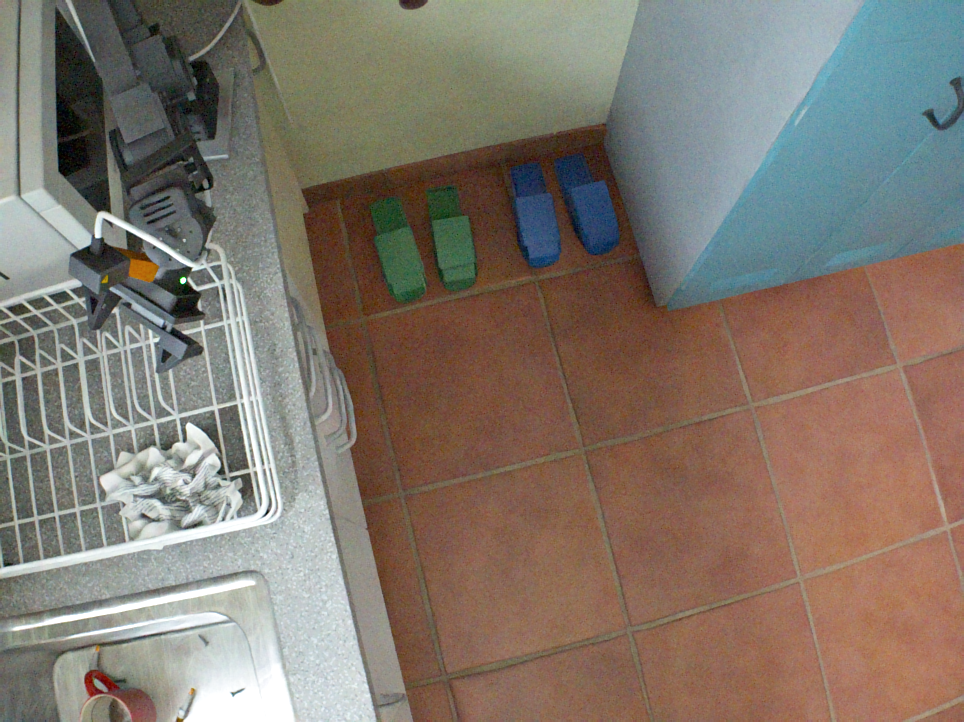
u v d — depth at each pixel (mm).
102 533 959
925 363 1966
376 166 1974
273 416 1017
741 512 1884
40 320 1049
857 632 1811
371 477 1909
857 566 1849
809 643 1808
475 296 2010
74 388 1026
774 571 1850
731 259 1634
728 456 1915
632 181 1930
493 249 2039
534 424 1936
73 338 1042
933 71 1002
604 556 1863
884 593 1832
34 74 837
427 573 1857
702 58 1339
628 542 1870
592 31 1628
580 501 1893
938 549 1854
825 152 1205
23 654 1007
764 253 1647
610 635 1823
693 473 1906
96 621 953
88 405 921
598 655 1810
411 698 1790
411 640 1821
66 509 989
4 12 859
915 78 1014
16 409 1020
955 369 1962
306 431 1012
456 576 1855
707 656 1806
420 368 1969
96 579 968
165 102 790
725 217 1445
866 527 1871
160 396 925
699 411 1941
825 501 1887
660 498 1893
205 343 1015
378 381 1963
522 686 1795
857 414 1936
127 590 965
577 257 2033
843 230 1617
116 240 1015
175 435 1012
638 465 1912
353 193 2059
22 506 989
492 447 1924
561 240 2044
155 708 1085
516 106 1856
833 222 1551
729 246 1551
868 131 1159
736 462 1911
